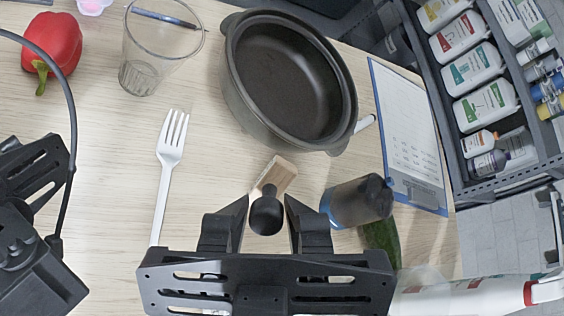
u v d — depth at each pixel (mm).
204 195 434
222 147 465
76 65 417
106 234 387
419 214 537
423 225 532
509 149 1049
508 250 1096
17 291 156
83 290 187
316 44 510
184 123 445
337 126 462
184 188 431
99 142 422
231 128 480
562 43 826
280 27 509
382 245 440
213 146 462
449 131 1215
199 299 194
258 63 520
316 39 513
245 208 266
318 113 519
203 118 473
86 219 387
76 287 183
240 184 453
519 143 998
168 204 418
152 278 199
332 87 512
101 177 408
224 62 446
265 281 173
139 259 387
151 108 457
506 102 993
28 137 401
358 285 155
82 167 406
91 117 431
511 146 1040
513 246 1072
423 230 528
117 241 388
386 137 568
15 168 281
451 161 1183
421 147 596
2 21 445
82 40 423
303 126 501
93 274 368
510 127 1163
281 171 280
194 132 462
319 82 535
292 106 509
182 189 429
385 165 544
